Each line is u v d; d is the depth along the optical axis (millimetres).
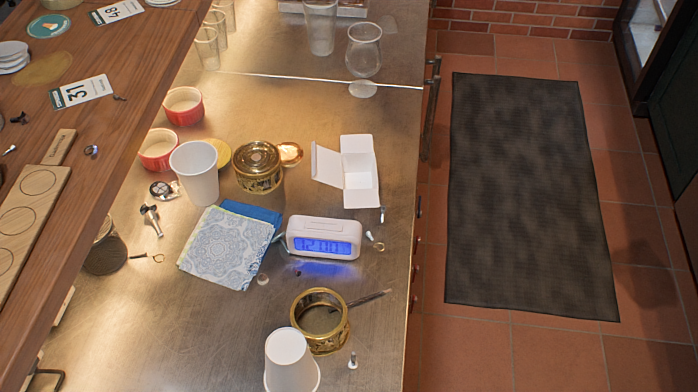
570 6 2864
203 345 959
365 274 1043
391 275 1042
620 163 2450
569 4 2857
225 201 1142
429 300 2041
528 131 2571
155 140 1241
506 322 1984
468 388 1839
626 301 2032
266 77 1400
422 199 2334
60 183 948
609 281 2078
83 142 1025
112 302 1011
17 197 929
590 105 2683
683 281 2081
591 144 2523
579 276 2093
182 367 935
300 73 1409
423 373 1871
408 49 1466
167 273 1048
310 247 1046
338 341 930
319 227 1019
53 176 957
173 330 976
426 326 1977
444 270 2119
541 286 2068
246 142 1170
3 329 795
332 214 1131
